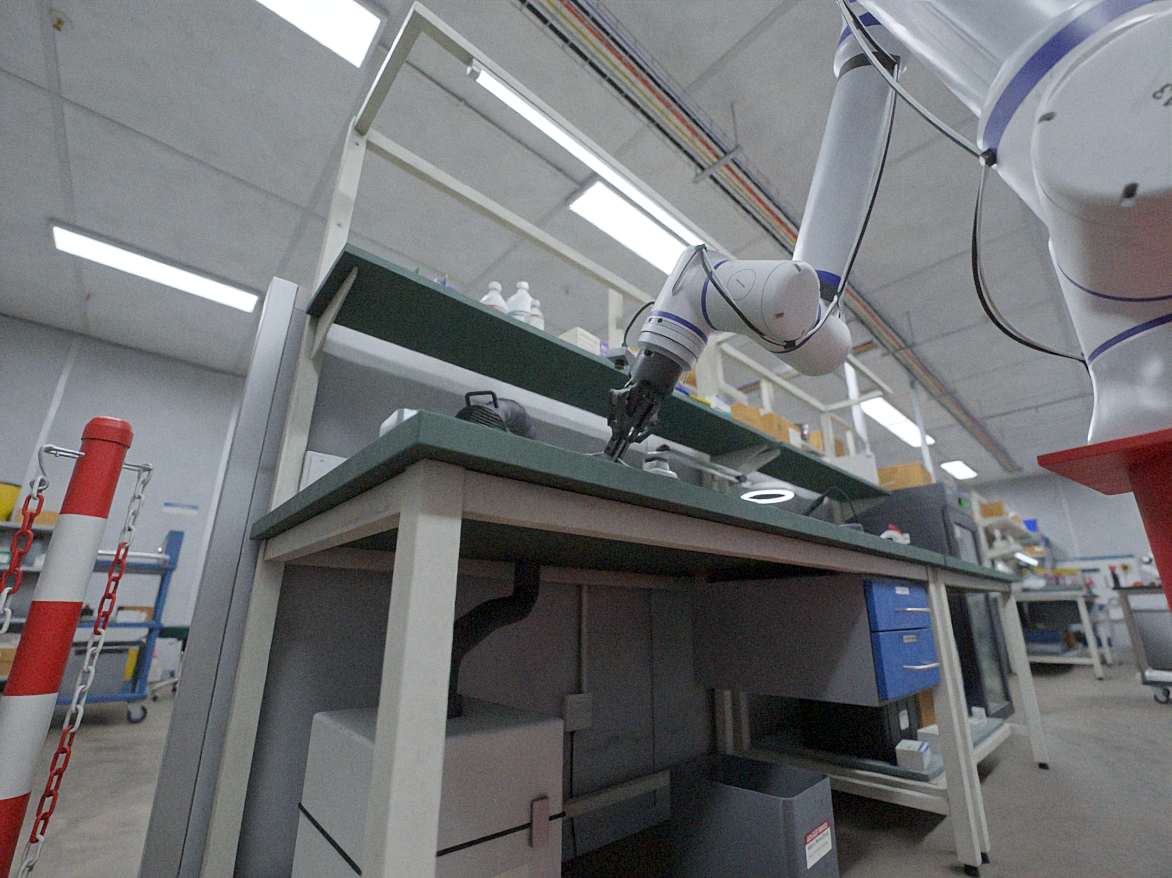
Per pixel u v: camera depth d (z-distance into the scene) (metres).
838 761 1.529
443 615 0.407
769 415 1.930
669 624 1.690
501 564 1.235
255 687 0.846
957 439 7.070
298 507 0.660
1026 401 5.784
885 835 1.371
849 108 0.738
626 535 0.579
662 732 1.561
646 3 2.009
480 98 2.400
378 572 1.091
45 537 4.018
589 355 1.225
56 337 4.317
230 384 5.169
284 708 0.920
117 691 2.667
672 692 1.630
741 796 0.908
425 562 0.407
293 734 0.920
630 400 0.742
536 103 1.158
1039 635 5.268
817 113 2.459
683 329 0.724
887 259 3.487
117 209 3.040
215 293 3.803
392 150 1.276
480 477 0.464
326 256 1.095
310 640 0.974
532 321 1.173
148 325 4.303
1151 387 0.456
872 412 6.034
